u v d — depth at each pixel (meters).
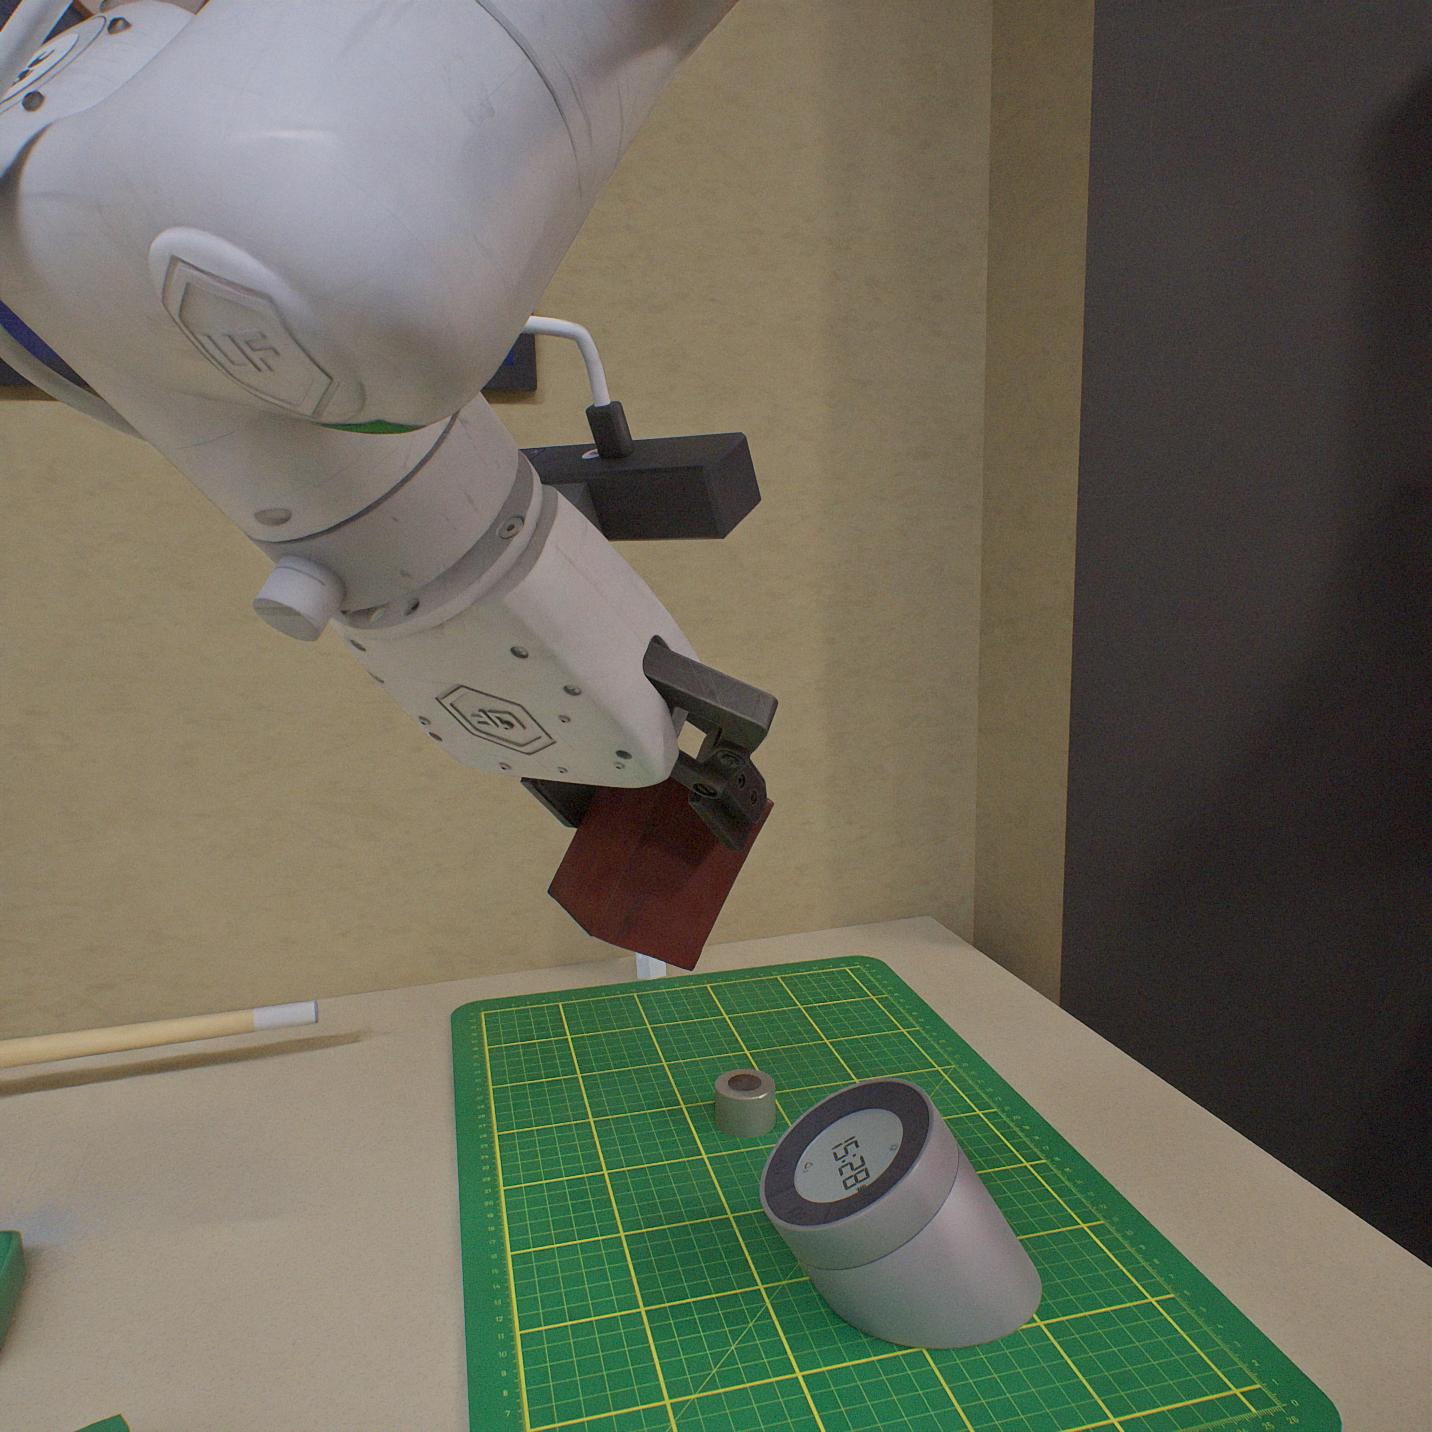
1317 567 0.810
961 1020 0.714
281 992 0.759
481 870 0.786
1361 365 0.793
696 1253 0.491
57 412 0.666
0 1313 0.443
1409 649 0.848
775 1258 0.486
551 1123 0.597
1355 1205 0.927
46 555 0.676
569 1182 0.544
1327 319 0.778
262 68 0.174
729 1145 0.573
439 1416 0.409
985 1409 0.403
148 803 0.715
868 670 0.850
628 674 0.346
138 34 0.224
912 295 0.812
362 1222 0.522
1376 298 0.787
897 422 0.824
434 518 0.296
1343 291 0.778
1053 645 0.780
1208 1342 0.432
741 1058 0.664
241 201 0.174
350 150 0.174
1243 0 0.720
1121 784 0.790
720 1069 0.651
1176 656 0.786
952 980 0.774
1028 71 0.760
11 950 0.705
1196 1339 0.434
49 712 0.690
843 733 0.852
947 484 0.844
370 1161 0.571
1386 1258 0.483
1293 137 0.747
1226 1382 0.413
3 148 0.217
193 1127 0.606
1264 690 0.814
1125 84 0.705
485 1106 0.616
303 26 0.179
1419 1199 0.949
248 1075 0.662
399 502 0.288
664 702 0.362
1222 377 0.760
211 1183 0.555
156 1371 0.433
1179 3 0.707
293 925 0.754
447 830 0.775
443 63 0.187
